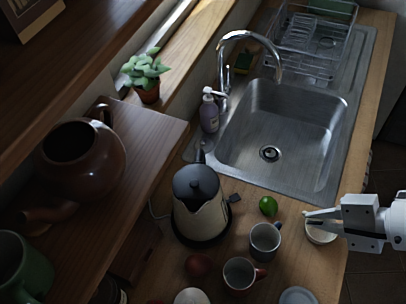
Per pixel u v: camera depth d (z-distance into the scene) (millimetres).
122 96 979
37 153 500
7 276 495
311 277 904
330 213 684
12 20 345
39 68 343
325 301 868
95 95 704
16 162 295
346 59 1398
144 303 885
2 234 449
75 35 372
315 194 1042
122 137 645
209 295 889
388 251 1825
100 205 564
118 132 653
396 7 1564
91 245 524
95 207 562
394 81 1861
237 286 892
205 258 895
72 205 510
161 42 1094
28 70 342
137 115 676
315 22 1404
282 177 1280
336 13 1537
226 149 1277
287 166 1307
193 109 1234
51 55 354
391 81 1868
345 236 683
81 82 342
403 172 2101
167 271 930
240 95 1299
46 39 370
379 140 2249
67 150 591
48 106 312
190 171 851
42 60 350
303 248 950
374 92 1279
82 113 683
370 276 1756
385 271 1767
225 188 1071
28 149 304
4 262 490
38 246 527
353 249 668
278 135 1396
